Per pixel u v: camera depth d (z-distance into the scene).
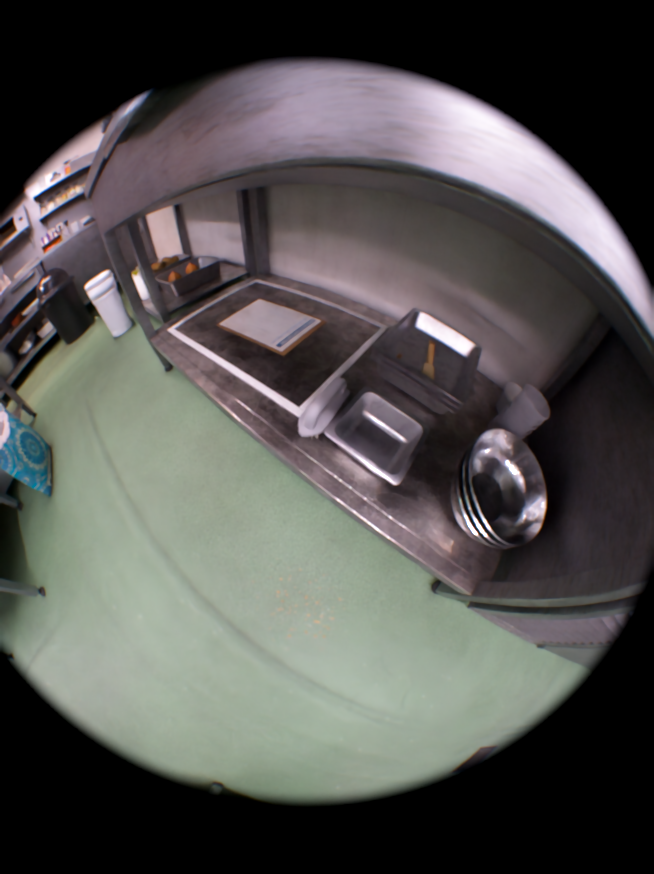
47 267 0.675
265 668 0.382
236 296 0.849
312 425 0.468
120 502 0.601
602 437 0.188
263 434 0.514
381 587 0.507
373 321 0.734
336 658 0.402
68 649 0.233
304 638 0.437
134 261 1.430
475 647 0.356
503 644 0.329
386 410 0.494
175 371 0.898
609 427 0.170
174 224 1.072
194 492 0.639
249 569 0.535
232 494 0.641
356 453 0.421
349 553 0.560
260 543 0.573
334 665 0.390
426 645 0.397
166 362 0.860
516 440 0.363
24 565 0.354
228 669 0.369
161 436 0.734
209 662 0.375
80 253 0.887
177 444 0.720
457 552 0.373
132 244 0.482
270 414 0.541
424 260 0.533
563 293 0.258
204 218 0.904
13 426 0.410
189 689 0.305
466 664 0.327
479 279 0.451
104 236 0.325
